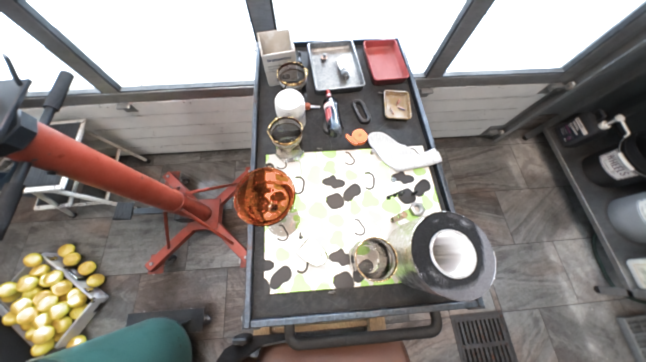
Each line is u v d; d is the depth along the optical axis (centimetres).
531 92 115.4
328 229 50.1
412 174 55.5
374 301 45.0
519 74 102.8
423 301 45.1
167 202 84.8
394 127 61.0
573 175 130.4
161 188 80.4
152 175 144.9
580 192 126.5
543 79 106.6
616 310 118.5
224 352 70.0
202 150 148.2
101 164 57.1
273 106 63.2
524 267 126.4
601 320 116.6
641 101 131.6
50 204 108.8
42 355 97.6
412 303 44.9
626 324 112.6
